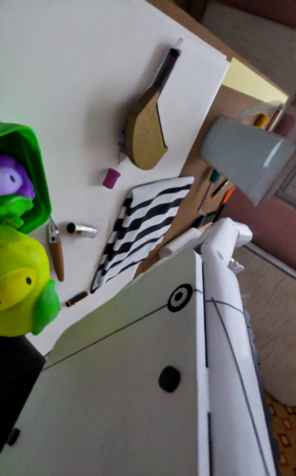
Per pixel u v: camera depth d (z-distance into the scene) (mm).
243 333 65
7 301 124
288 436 1700
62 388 78
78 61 189
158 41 241
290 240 1531
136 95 261
